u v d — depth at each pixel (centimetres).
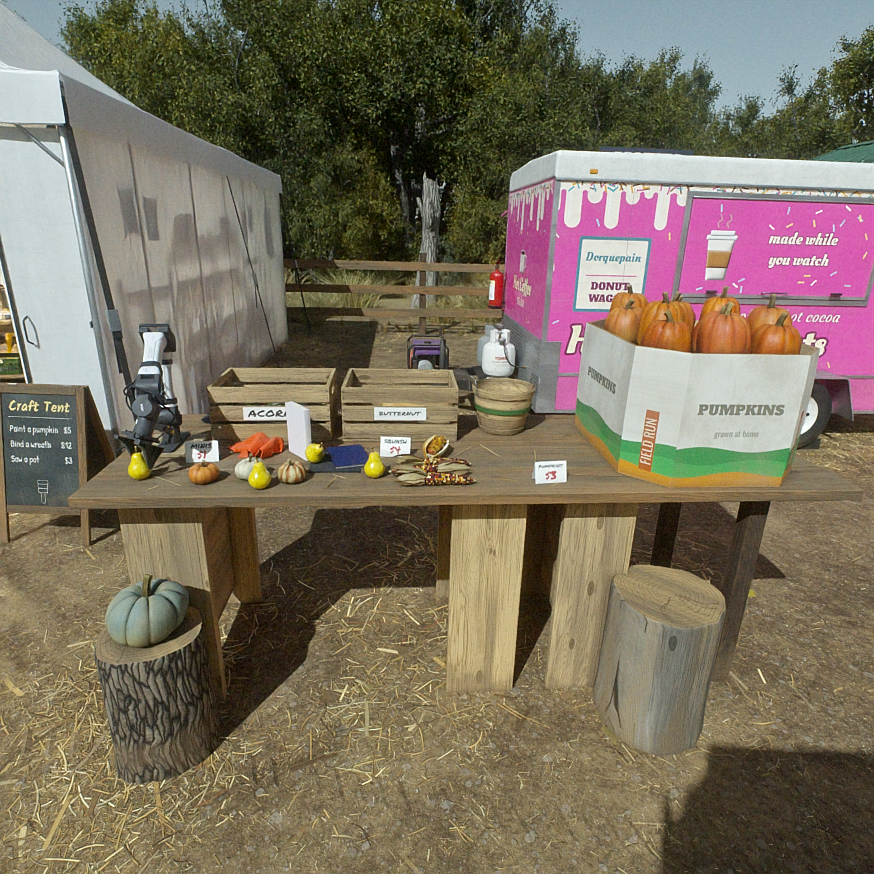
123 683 167.5
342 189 1349.7
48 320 330.4
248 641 242.9
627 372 190.8
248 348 658.4
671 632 180.0
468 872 157.5
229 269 584.0
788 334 179.7
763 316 195.6
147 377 184.2
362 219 1337.8
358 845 163.6
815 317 468.1
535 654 240.3
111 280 343.9
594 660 219.3
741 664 238.0
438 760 190.7
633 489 186.8
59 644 238.1
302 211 1361.6
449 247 1607.2
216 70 1422.1
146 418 180.0
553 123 1299.2
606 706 206.2
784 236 442.3
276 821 169.6
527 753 194.2
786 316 183.5
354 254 1348.9
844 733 205.9
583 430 236.1
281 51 1353.0
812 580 298.8
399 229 1625.5
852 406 468.7
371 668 230.0
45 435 304.9
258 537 324.7
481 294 963.4
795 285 456.1
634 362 186.4
